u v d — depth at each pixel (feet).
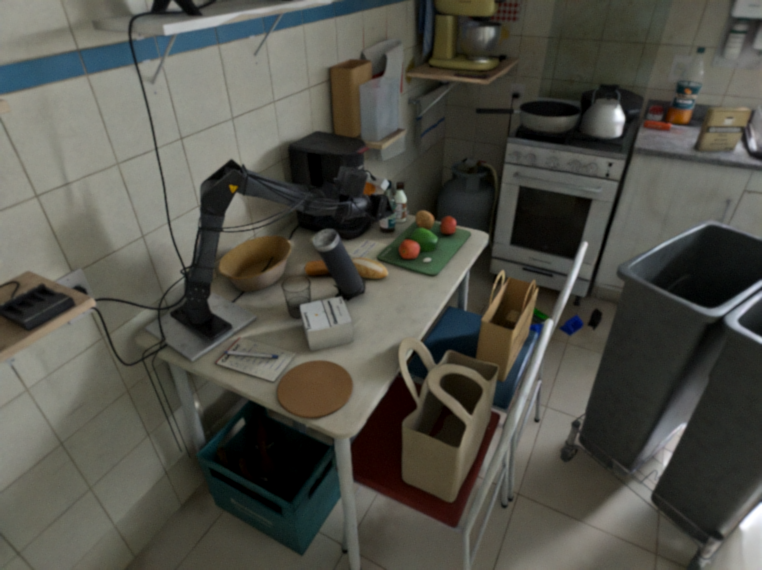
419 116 8.350
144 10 3.663
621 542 5.221
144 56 3.761
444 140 10.129
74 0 3.221
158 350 4.109
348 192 4.064
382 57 6.339
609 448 5.367
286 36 5.100
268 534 5.292
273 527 5.101
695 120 7.780
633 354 4.625
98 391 4.206
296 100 5.523
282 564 5.094
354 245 5.538
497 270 8.766
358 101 6.031
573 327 8.050
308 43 5.444
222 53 4.419
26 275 3.367
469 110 9.531
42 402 3.777
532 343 5.601
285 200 3.928
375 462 4.354
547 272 8.311
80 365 3.984
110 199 3.828
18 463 3.736
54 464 4.016
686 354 4.223
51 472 4.011
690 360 4.297
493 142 9.639
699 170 6.730
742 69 7.245
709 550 4.618
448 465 3.764
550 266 8.217
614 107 6.878
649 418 4.787
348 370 3.932
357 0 6.053
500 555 5.132
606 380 5.047
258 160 5.228
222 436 5.335
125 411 4.529
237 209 5.141
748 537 5.242
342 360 4.027
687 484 4.662
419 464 3.934
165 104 4.038
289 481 5.775
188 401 4.827
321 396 3.678
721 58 7.275
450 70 7.768
